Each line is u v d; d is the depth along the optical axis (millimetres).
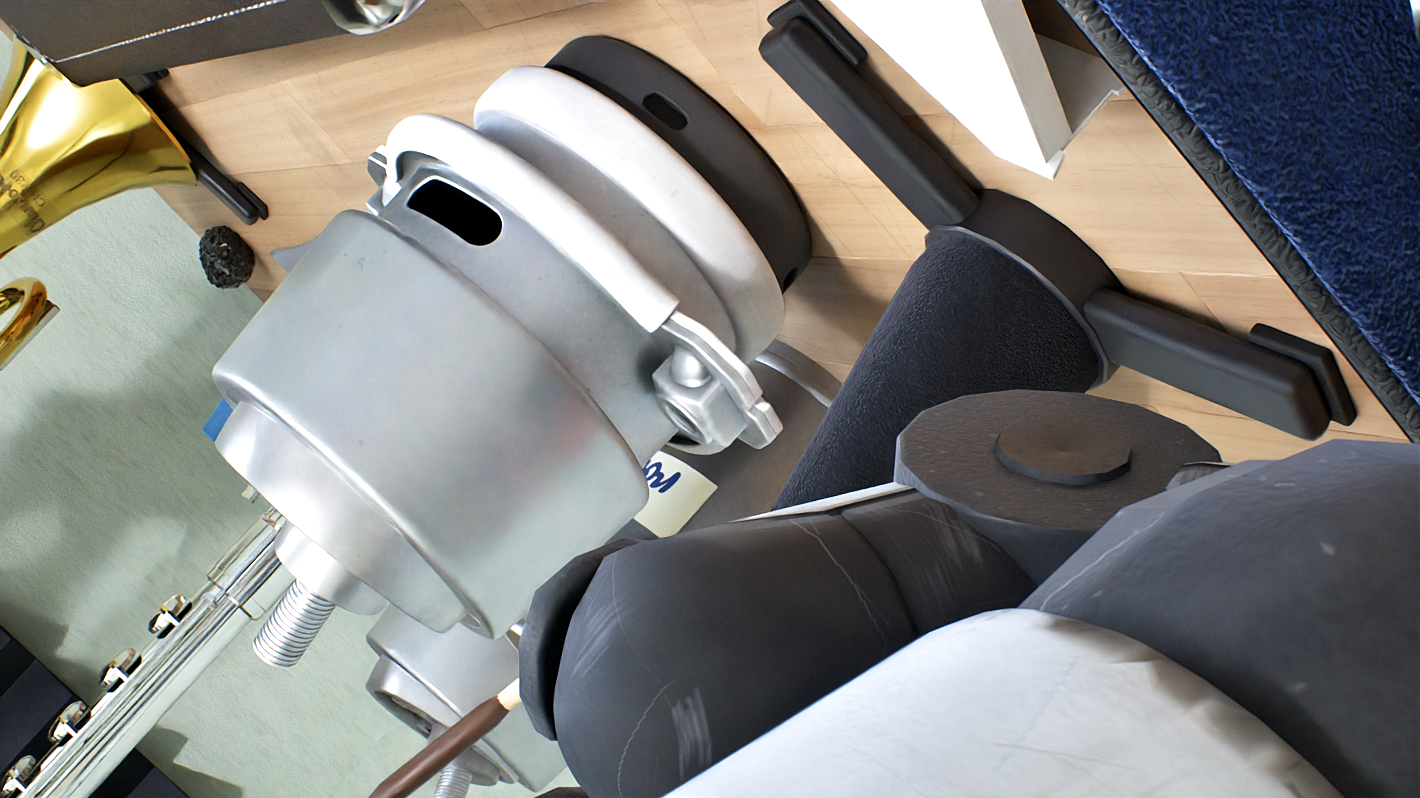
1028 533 124
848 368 595
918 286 437
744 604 118
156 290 1289
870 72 438
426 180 511
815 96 437
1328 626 62
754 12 455
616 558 124
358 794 1325
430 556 479
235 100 883
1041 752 59
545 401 482
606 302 492
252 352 492
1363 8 262
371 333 480
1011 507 126
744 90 493
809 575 120
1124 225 411
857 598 120
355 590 517
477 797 1210
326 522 481
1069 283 427
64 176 983
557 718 123
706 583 119
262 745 1336
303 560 516
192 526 1308
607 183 499
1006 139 364
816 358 608
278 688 1338
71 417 1273
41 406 1265
